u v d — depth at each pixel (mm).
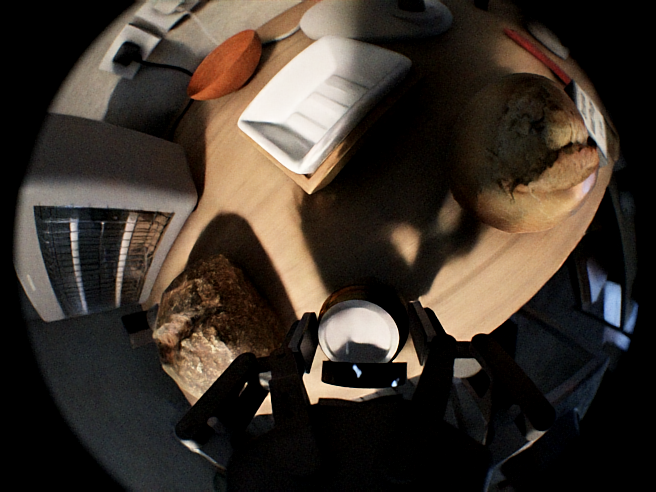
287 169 121
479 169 72
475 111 62
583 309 400
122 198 103
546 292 632
